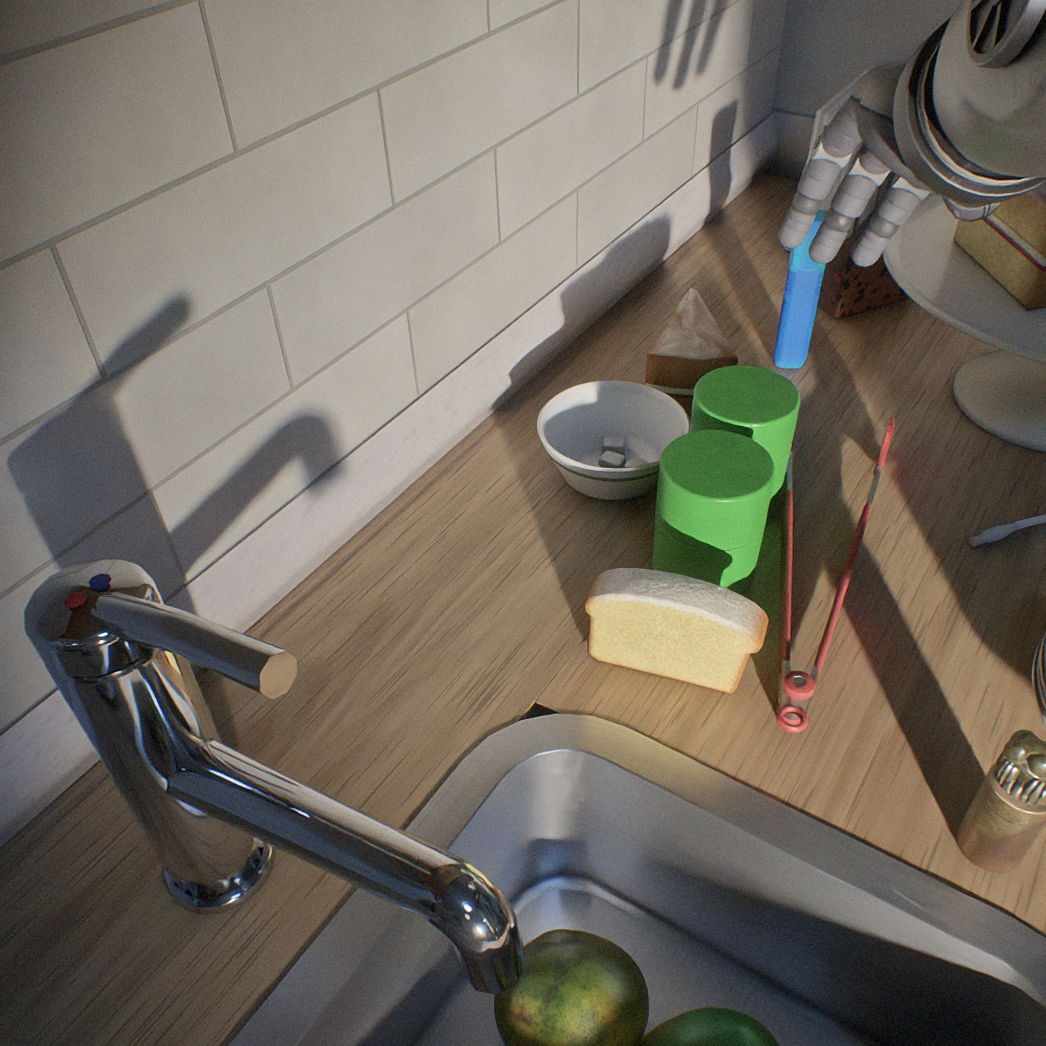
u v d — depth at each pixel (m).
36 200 0.371
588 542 0.622
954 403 0.722
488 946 0.309
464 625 0.573
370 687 0.541
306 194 0.487
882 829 0.471
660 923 0.579
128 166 0.398
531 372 0.749
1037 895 0.445
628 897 0.586
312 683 0.544
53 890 0.458
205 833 0.412
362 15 0.474
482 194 0.613
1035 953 0.425
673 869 0.534
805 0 0.921
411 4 0.500
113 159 0.391
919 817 0.475
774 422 0.573
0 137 0.351
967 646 0.553
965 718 0.517
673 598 0.501
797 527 0.628
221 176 0.439
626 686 0.538
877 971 0.483
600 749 0.507
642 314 0.824
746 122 0.937
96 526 0.452
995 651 0.550
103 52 0.371
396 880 0.315
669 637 0.517
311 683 0.544
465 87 0.561
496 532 0.631
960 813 0.476
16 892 0.458
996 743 0.505
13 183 0.361
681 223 0.869
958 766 0.496
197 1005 0.419
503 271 0.667
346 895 0.453
